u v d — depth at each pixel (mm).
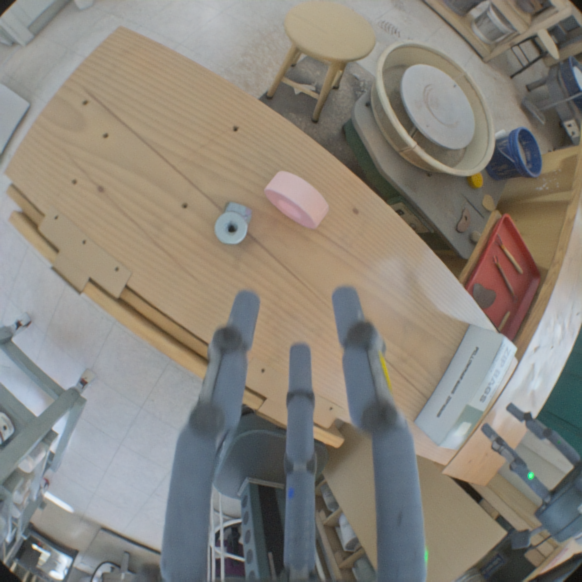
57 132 232
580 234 460
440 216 783
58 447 814
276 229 311
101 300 283
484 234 542
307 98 1010
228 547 1112
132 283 286
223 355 118
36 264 876
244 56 931
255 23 904
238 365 115
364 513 840
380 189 872
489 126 656
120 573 908
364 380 102
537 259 618
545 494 163
